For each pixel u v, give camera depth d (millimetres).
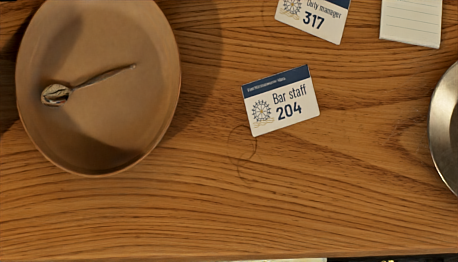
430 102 1089
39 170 1081
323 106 1104
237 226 1073
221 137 1094
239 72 1111
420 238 1074
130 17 1115
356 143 1096
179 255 1066
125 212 1073
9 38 1114
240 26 1123
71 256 1062
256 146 1093
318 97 1106
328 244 1070
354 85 1110
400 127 1101
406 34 1119
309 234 1072
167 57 1100
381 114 1104
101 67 1102
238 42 1119
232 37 1120
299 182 1085
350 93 1108
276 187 1083
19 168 1081
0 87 1101
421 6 1128
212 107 1101
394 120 1103
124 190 1079
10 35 1115
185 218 1073
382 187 1085
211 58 1114
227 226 1072
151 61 1104
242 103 1103
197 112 1100
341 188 1084
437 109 1092
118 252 1064
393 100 1108
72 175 1081
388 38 1119
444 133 1093
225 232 1071
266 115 1099
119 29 1112
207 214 1075
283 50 1118
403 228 1076
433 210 1081
